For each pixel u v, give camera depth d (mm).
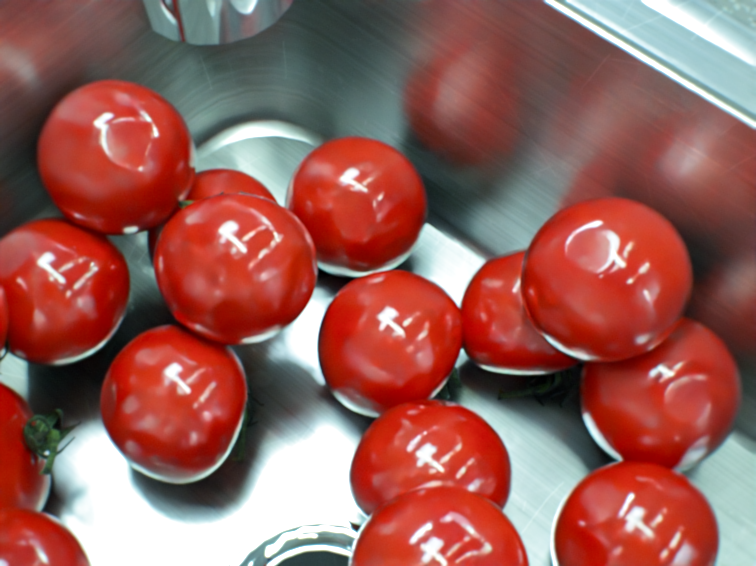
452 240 602
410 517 426
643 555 456
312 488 534
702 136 446
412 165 564
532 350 509
